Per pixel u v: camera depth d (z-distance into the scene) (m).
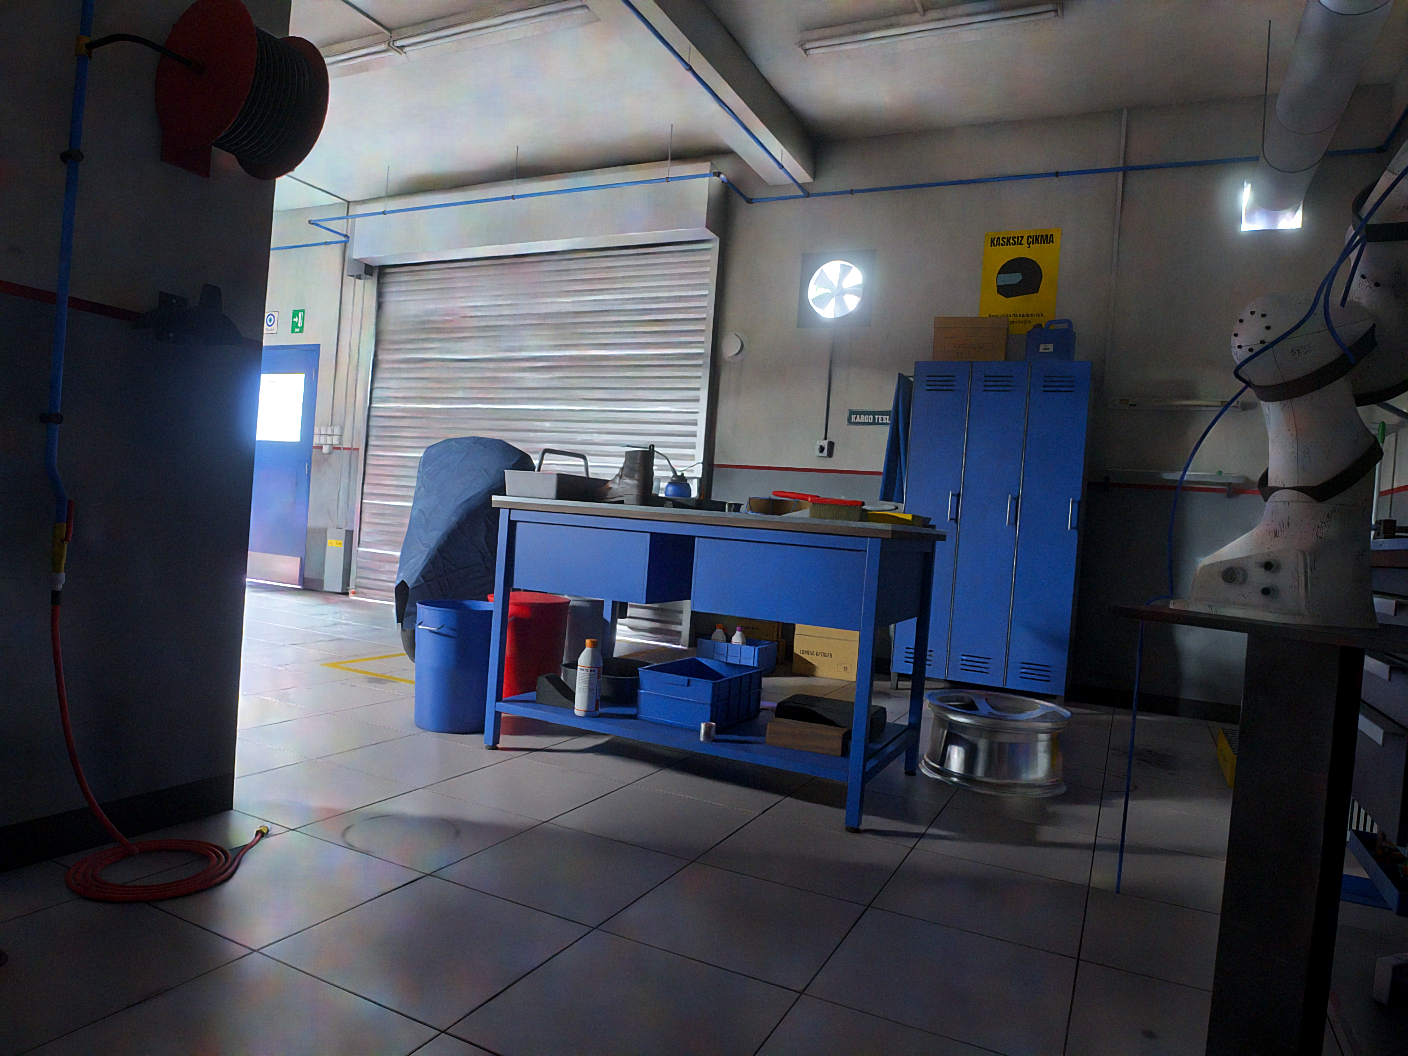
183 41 1.924
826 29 4.328
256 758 2.770
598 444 6.279
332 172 6.807
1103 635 4.879
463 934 1.749
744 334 5.851
